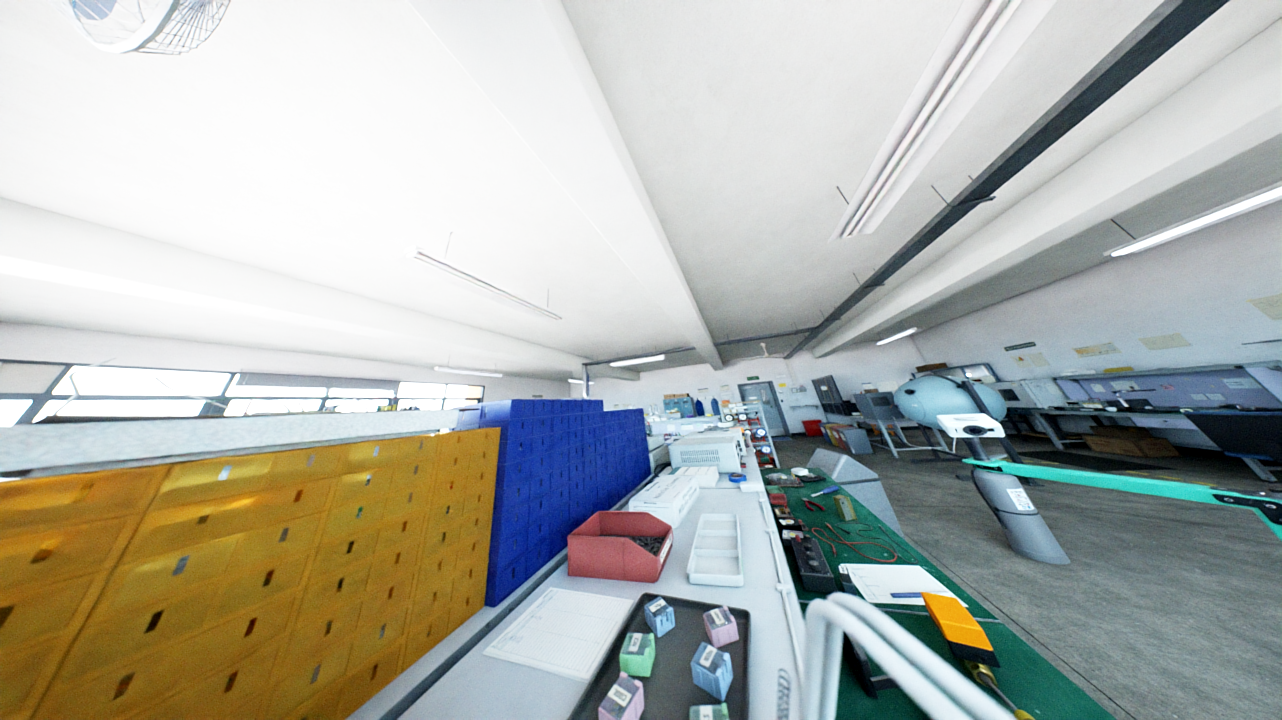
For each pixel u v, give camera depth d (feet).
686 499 2.025
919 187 5.346
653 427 14.722
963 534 5.846
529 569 1.384
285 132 3.369
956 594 1.962
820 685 0.437
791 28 2.850
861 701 1.347
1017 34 2.340
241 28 2.497
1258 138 3.766
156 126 3.182
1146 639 3.276
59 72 2.669
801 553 2.433
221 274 5.420
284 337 9.933
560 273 7.295
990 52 2.479
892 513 5.532
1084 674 2.965
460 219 5.056
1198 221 5.890
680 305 8.011
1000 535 5.683
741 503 2.062
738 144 4.089
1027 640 3.401
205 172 3.763
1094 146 4.750
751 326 14.469
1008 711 1.252
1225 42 3.352
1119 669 2.982
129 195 3.990
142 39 1.109
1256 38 3.305
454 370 14.004
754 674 0.776
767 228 6.192
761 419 23.608
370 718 0.765
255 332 9.253
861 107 3.719
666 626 0.946
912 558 2.412
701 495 2.326
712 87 3.317
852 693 1.387
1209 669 2.901
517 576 1.312
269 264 5.817
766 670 0.784
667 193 4.901
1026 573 4.538
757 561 1.311
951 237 7.337
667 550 1.398
